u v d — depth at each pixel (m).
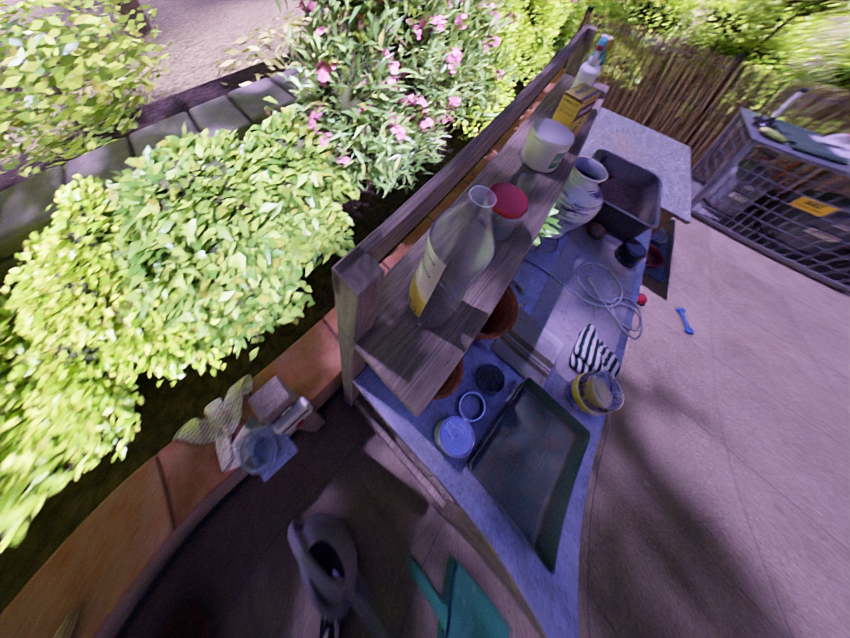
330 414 1.076
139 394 1.065
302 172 1.166
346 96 1.197
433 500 0.826
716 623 0.672
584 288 0.768
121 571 0.497
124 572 0.497
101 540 0.523
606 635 0.648
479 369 0.619
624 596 0.682
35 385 0.725
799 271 1.396
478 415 0.549
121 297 0.780
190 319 0.968
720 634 0.664
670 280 1.443
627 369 1.119
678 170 1.396
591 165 0.810
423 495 0.844
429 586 0.657
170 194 0.857
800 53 1.587
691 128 2.006
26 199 1.072
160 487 0.591
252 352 1.108
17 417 0.687
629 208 0.967
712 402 0.979
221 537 0.745
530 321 0.707
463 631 0.640
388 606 0.661
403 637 0.633
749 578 0.717
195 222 0.885
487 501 0.426
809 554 0.753
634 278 0.773
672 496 0.802
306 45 1.179
